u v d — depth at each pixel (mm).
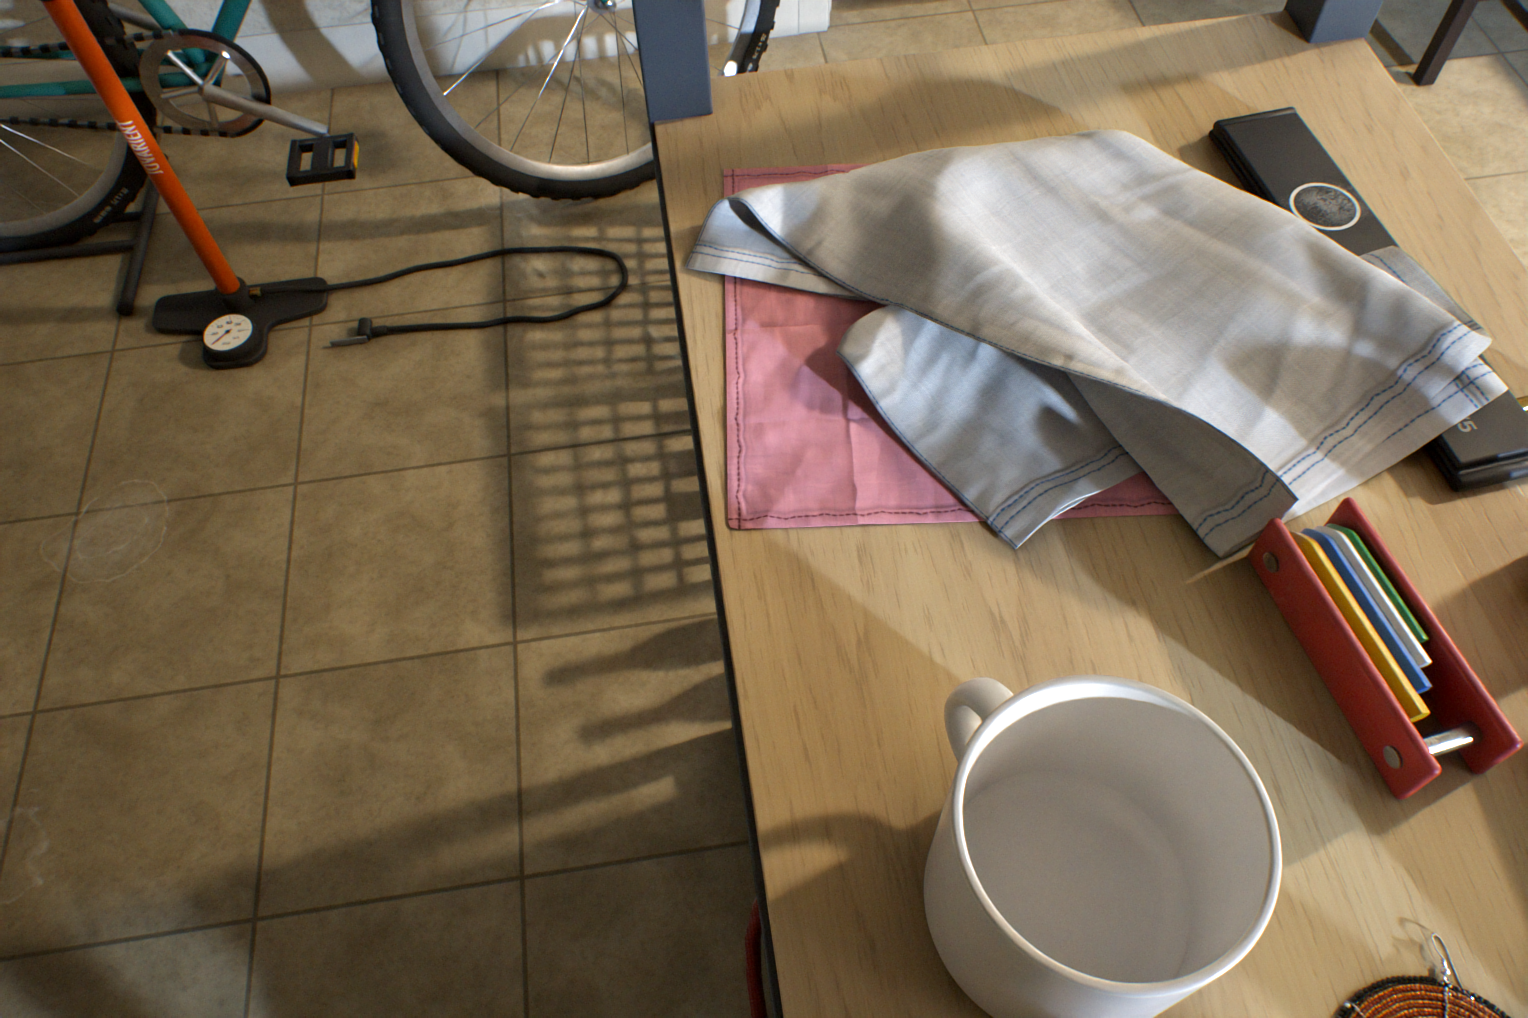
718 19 2103
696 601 1498
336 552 1554
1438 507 458
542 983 1246
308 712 1426
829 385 499
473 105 2064
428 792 1366
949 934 340
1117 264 519
